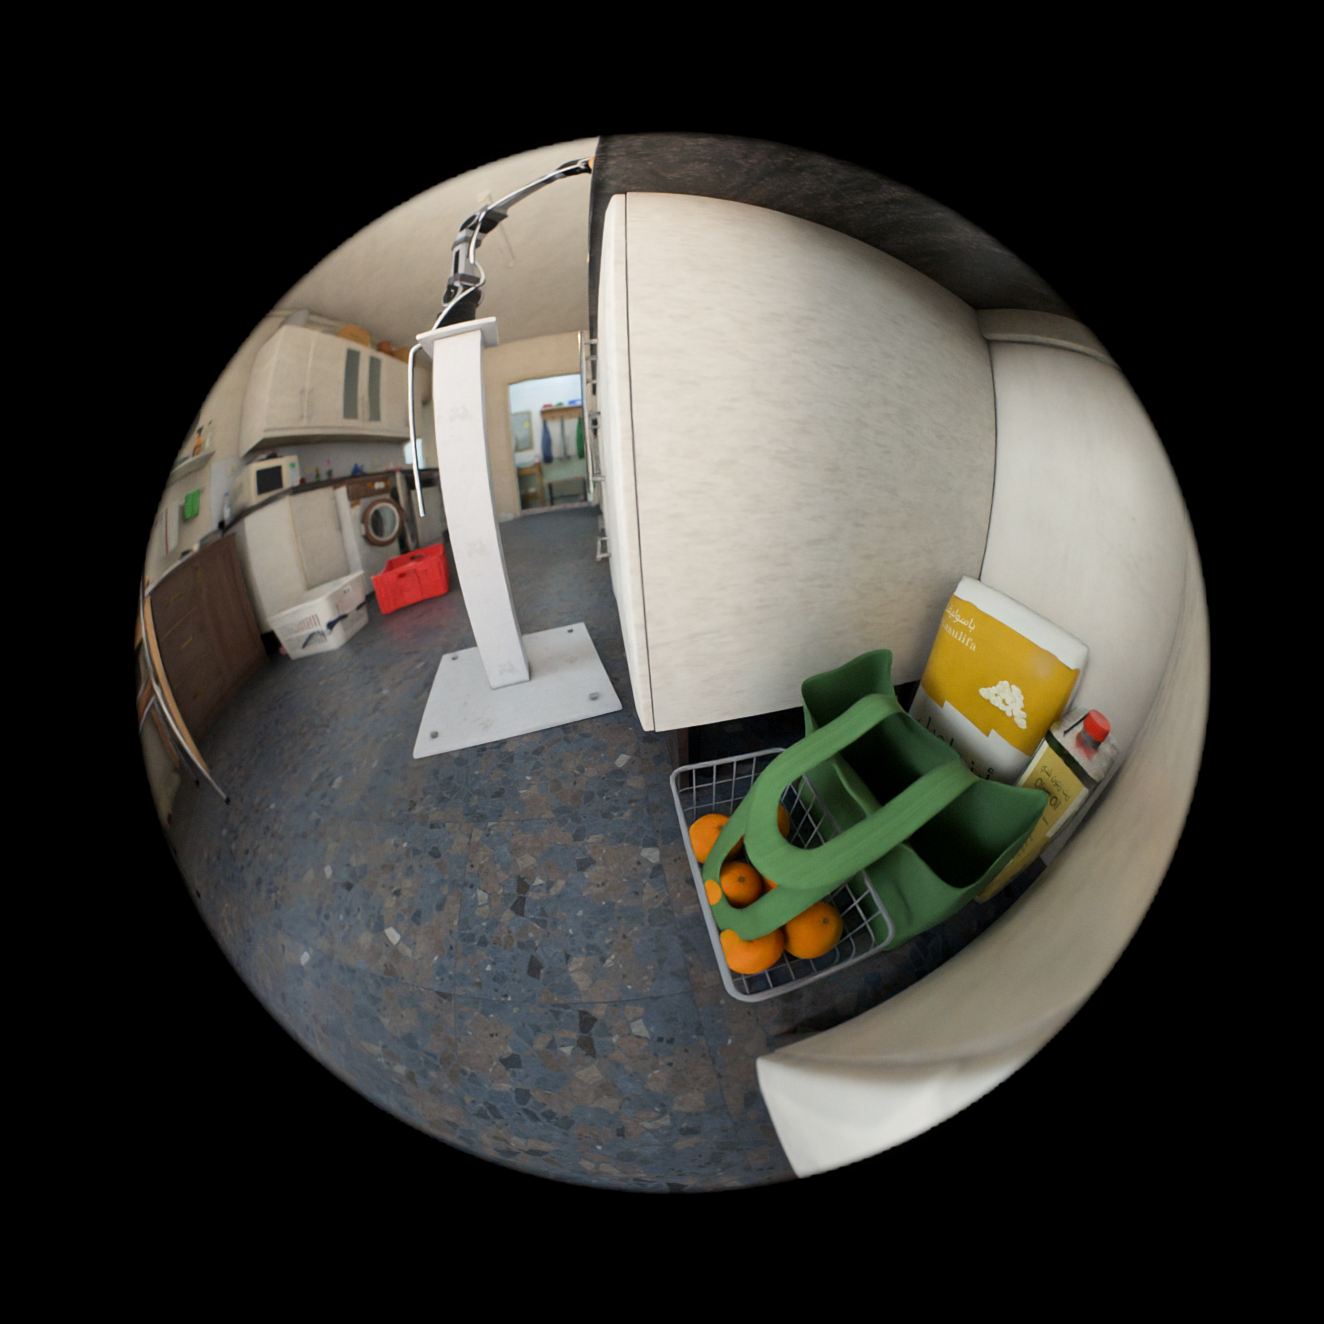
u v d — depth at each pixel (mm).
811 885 240
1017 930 87
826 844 255
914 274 177
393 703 787
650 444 298
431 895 367
